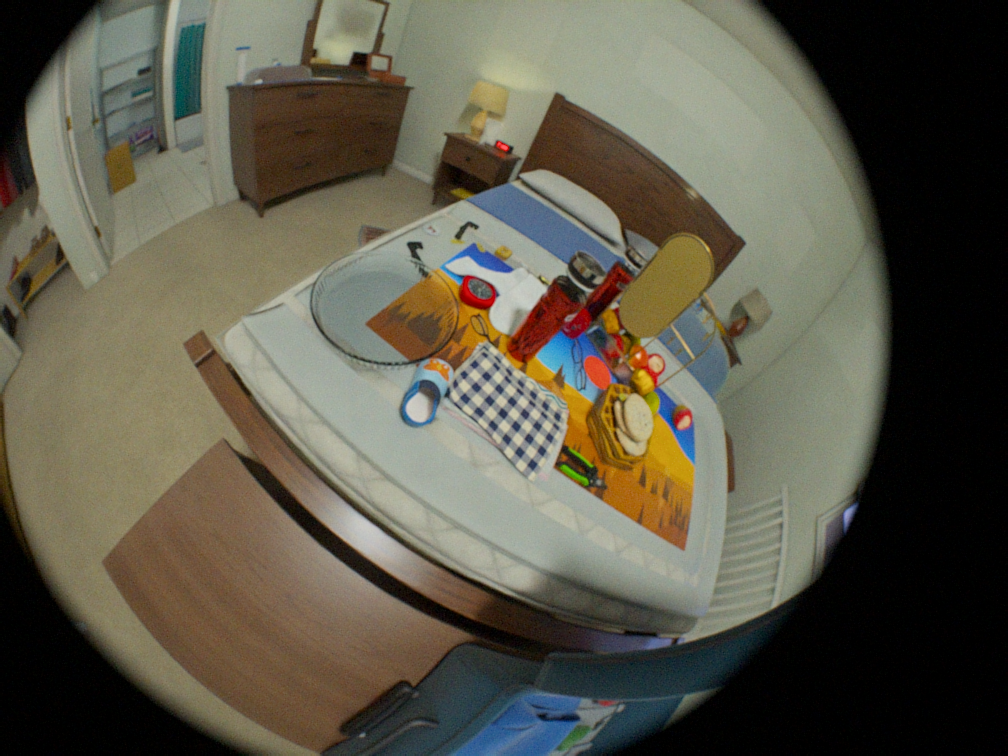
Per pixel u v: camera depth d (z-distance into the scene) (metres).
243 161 1.153
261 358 0.396
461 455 0.392
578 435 0.459
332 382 0.411
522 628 0.261
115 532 0.266
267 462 0.367
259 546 0.261
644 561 0.294
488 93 1.272
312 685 0.114
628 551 0.312
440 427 0.413
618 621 0.216
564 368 0.560
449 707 0.088
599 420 0.446
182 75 1.309
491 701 0.079
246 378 0.392
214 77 0.724
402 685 0.143
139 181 1.412
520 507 0.355
